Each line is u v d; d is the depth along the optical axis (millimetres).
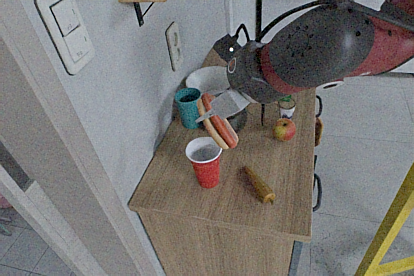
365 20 357
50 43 453
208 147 718
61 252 741
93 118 570
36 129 491
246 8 1941
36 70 429
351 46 345
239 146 828
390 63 419
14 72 413
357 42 346
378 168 1735
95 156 582
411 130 1927
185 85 1024
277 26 2300
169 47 856
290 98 944
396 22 348
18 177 604
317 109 2159
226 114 530
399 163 1747
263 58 430
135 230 785
